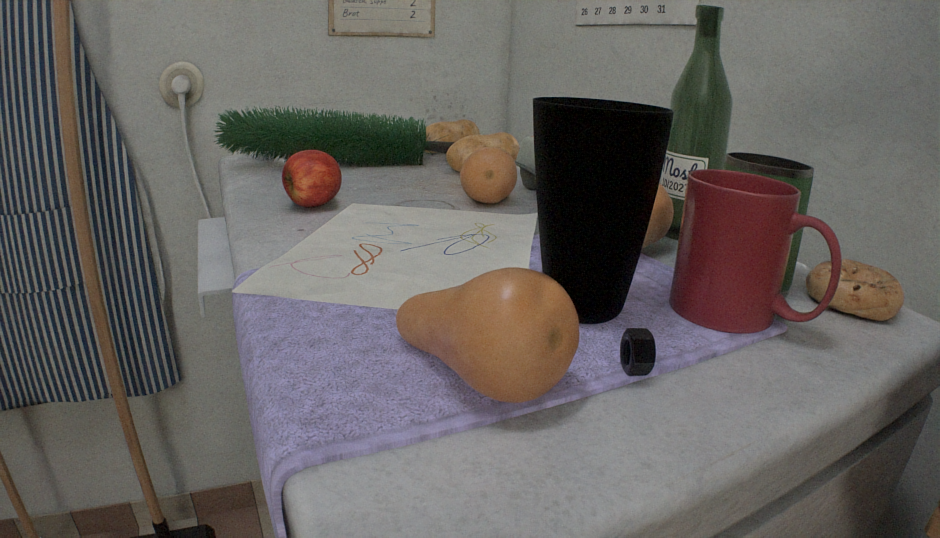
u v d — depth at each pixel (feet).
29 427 3.220
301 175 1.982
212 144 3.290
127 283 3.120
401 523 0.701
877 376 1.067
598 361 1.097
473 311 0.877
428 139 2.931
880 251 1.788
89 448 3.472
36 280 2.834
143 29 2.876
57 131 2.726
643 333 1.036
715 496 0.812
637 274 1.551
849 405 0.989
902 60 1.596
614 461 0.833
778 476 0.904
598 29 3.062
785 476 0.920
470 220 2.021
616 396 1.004
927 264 1.624
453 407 0.938
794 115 2.048
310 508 0.719
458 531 0.693
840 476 1.083
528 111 3.853
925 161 1.586
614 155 1.048
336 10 3.344
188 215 3.358
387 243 1.744
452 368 0.966
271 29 3.221
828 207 1.970
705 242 1.198
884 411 1.089
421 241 1.774
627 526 0.733
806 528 1.095
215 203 3.415
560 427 0.915
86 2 2.667
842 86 1.832
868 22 1.681
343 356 1.078
